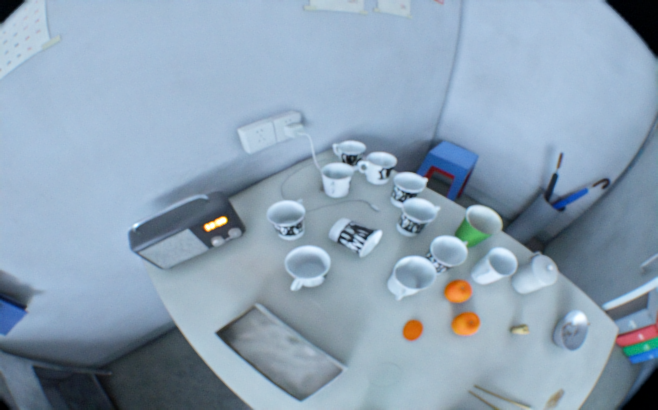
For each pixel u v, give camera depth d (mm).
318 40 471
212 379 816
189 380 795
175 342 952
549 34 374
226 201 479
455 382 297
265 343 379
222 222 491
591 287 443
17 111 138
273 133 602
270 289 486
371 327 415
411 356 359
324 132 779
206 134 507
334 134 821
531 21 384
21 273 277
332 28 455
